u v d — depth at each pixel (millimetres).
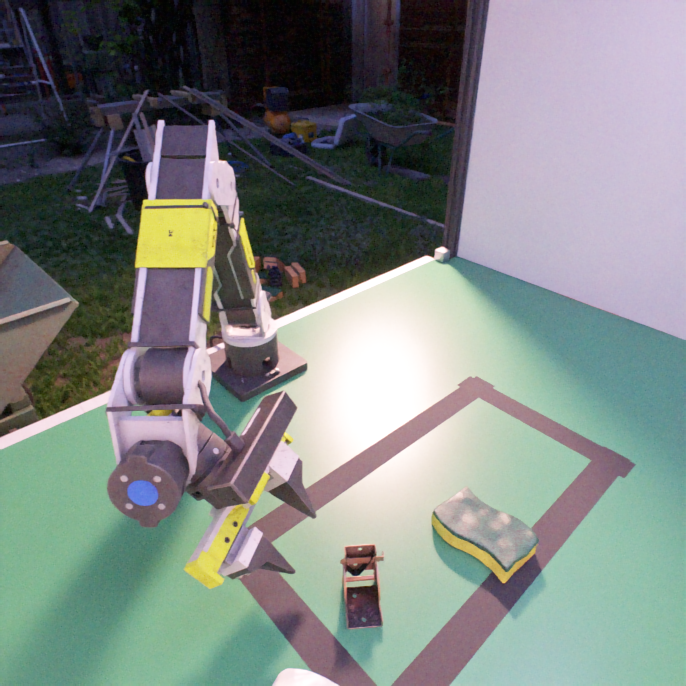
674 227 921
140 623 537
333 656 508
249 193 4493
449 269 1255
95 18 12510
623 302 1042
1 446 763
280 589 567
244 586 571
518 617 539
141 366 461
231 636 525
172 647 517
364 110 5041
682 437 760
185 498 675
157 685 488
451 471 709
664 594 558
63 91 8605
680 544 609
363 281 2998
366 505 662
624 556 597
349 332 1016
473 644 516
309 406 828
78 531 633
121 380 458
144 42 6990
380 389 863
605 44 894
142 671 498
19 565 595
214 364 902
